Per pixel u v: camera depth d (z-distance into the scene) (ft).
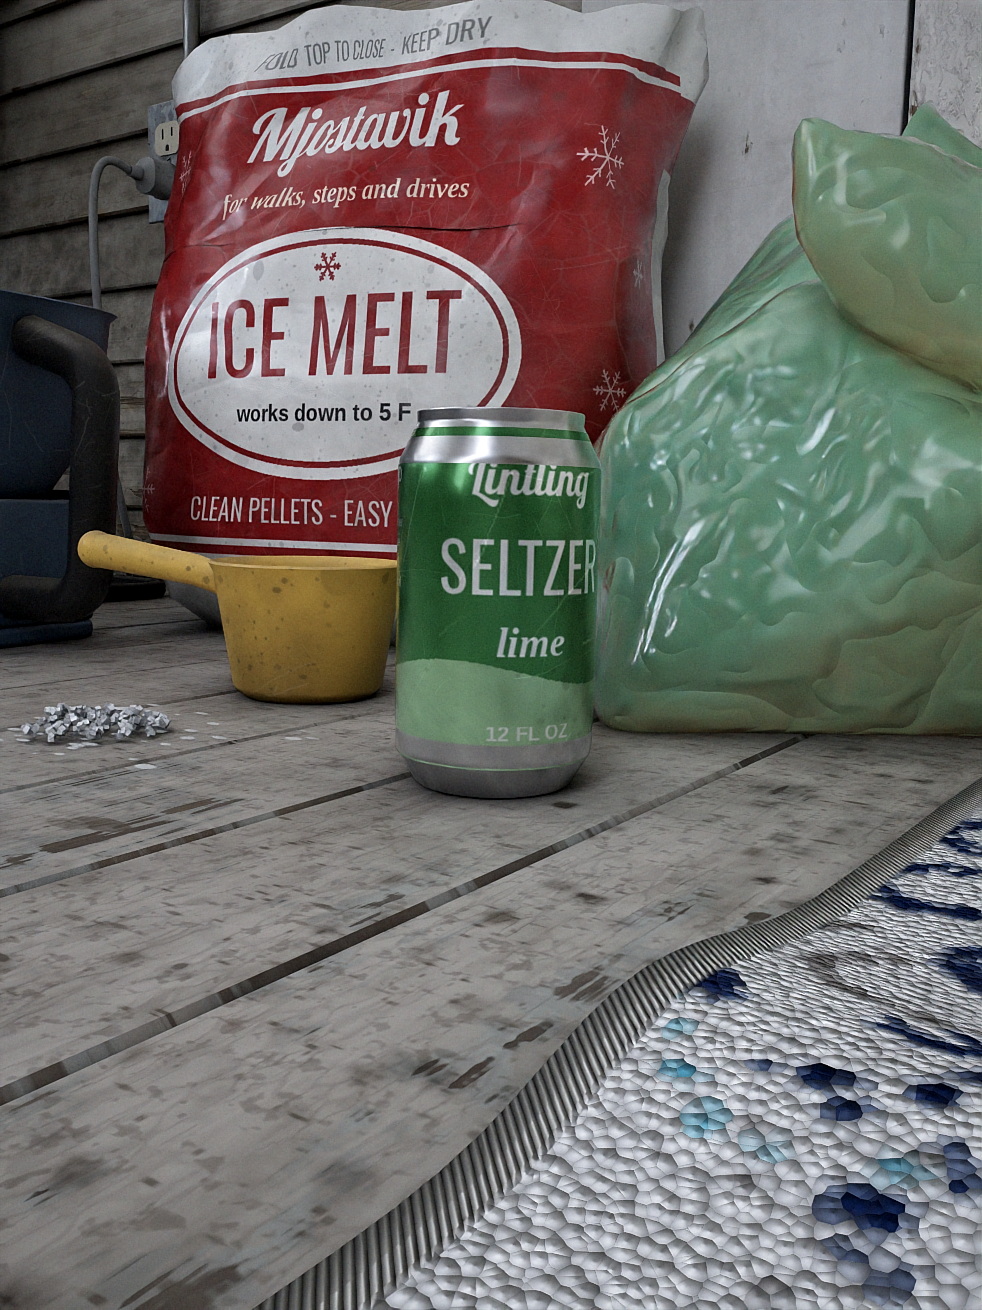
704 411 1.588
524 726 1.179
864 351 1.452
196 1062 0.640
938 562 1.376
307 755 1.393
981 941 0.773
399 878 0.957
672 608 1.543
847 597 1.421
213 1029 0.680
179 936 0.820
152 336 2.552
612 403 2.242
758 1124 0.499
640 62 2.265
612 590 1.652
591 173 2.199
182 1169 0.539
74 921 0.843
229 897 0.902
